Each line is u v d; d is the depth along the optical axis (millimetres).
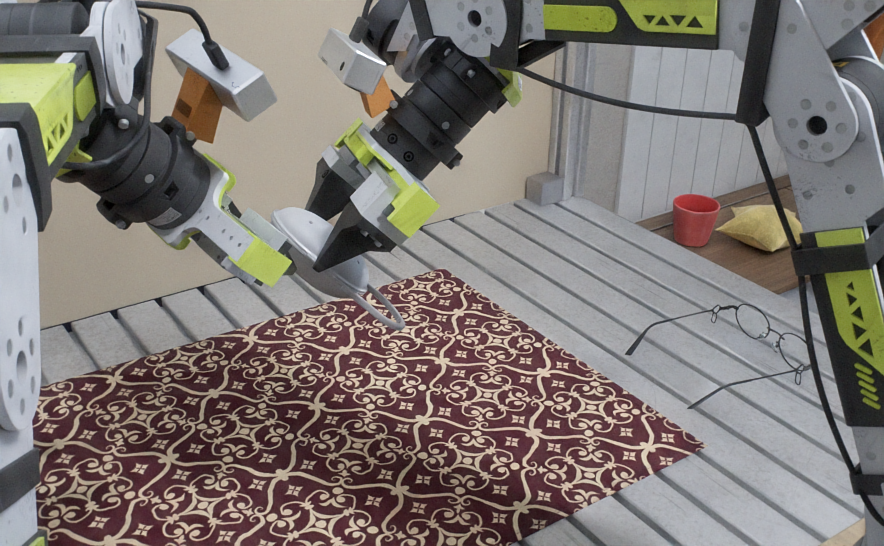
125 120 564
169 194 613
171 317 1135
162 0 1013
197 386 990
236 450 900
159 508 829
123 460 885
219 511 824
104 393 977
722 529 817
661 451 907
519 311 1135
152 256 1125
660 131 2301
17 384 338
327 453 898
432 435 924
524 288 1184
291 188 1194
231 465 881
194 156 637
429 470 878
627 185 2311
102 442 907
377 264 1246
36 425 929
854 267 576
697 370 1039
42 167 367
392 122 739
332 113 1184
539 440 919
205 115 623
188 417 943
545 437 923
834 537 791
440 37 746
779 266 2178
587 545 798
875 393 601
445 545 795
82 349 1072
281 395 978
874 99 553
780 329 1107
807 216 590
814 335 1097
